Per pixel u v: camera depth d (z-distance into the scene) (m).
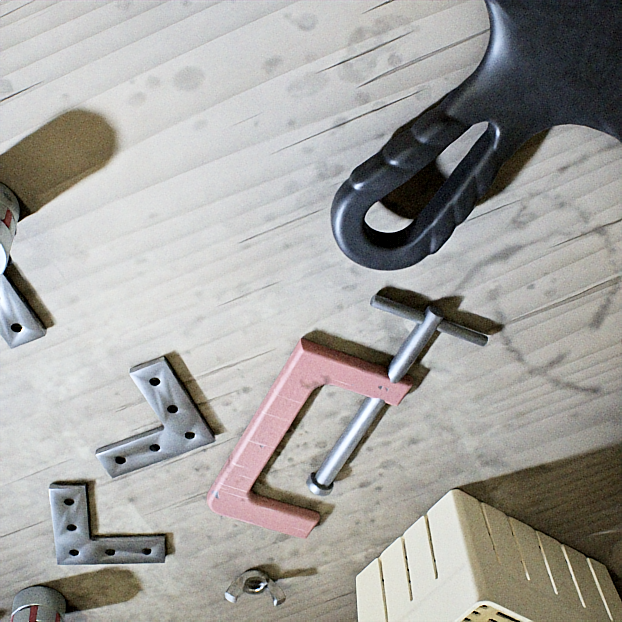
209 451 0.604
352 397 0.588
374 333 0.564
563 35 0.463
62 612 0.653
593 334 0.574
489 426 0.607
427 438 0.609
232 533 0.642
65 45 0.465
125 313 0.547
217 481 0.608
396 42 0.474
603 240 0.540
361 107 0.491
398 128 0.498
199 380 0.574
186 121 0.489
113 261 0.529
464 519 0.610
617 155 0.513
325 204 0.518
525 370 0.585
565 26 0.461
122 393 0.576
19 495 0.613
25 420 0.582
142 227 0.519
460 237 0.534
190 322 0.552
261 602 0.679
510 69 0.471
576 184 0.521
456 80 0.486
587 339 0.576
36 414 0.580
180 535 0.640
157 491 0.618
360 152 0.504
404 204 0.521
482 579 0.574
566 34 0.463
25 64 0.469
